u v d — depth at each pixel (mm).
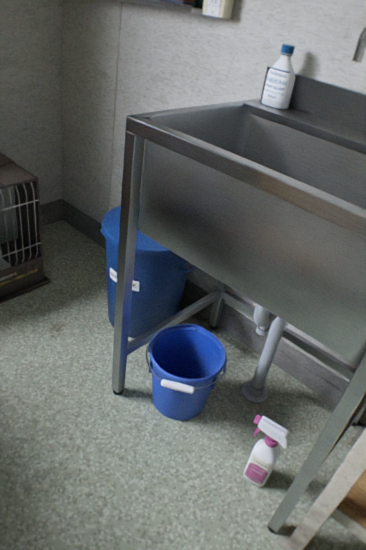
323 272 692
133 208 945
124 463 1123
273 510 1065
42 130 1809
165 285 1388
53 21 1598
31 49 1592
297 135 1018
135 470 1111
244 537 998
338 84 1021
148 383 1364
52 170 1951
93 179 1843
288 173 1072
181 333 1302
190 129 968
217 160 727
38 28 1568
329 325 719
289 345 1429
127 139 862
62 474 1070
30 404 1232
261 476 1082
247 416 1308
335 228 650
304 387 1437
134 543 954
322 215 631
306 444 1247
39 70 1661
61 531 951
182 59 1308
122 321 1125
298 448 1232
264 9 1073
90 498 1029
